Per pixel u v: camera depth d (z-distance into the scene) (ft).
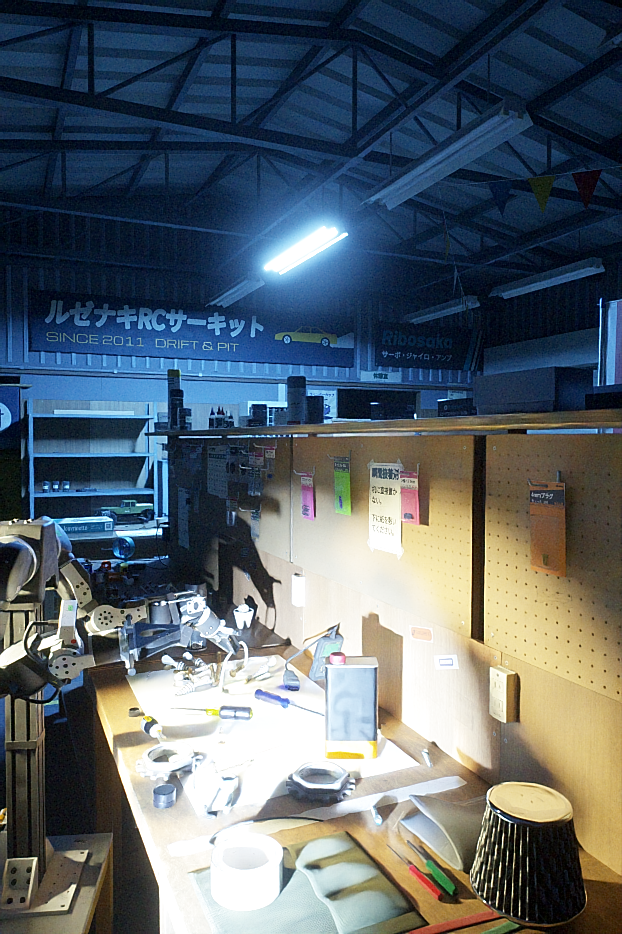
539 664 3.850
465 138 10.711
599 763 3.470
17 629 4.555
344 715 4.540
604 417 2.900
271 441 7.628
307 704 5.508
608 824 3.423
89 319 22.997
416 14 14.052
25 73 14.690
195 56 14.574
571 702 3.636
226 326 24.952
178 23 12.705
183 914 3.076
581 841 3.586
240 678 6.107
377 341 27.611
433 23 14.230
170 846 3.588
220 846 3.319
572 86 15.066
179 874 3.359
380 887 3.187
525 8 12.922
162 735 4.797
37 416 21.224
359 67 15.986
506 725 4.111
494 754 4.216
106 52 14.397
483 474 4.491
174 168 21.876
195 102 17.213
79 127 17.893
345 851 3.493
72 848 5.155
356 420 19.693
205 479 10.128
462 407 4.836
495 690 4.079
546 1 9.224
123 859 6.767
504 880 2.983
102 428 23.441
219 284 23.316
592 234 23.426
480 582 4.517
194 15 12.820
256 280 20.235
